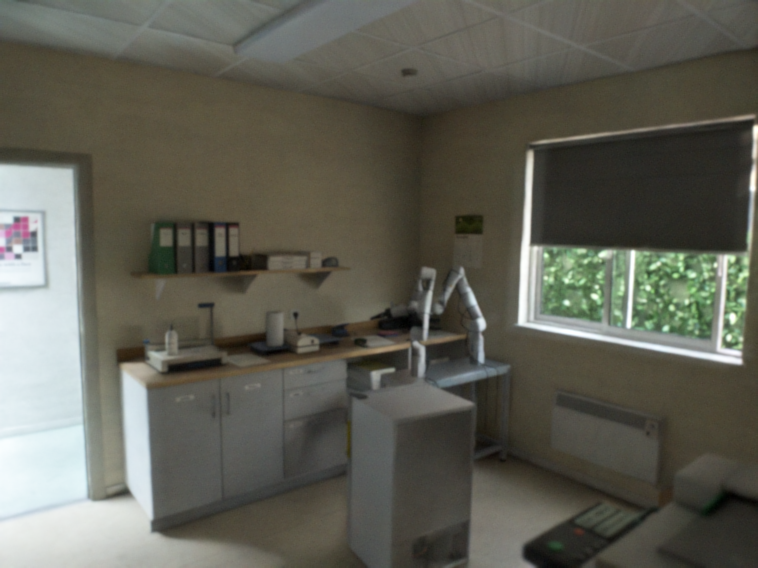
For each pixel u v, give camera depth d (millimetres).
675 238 3198
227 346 3790
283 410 3424
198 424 3076
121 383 3325
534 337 3970
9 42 2861
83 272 3191
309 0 2327
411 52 3041
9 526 3003
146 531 3018
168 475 2989
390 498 2503
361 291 4517
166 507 2996
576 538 1361
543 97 3805
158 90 3381
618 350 3468
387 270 4672
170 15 2520
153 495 2945
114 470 3406
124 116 3271
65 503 3288
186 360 3124
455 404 2691
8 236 4187
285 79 3634
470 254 4405
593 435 3541
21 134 2943
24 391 4348
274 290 4015
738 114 2857
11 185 4174
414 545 2586
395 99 4165
